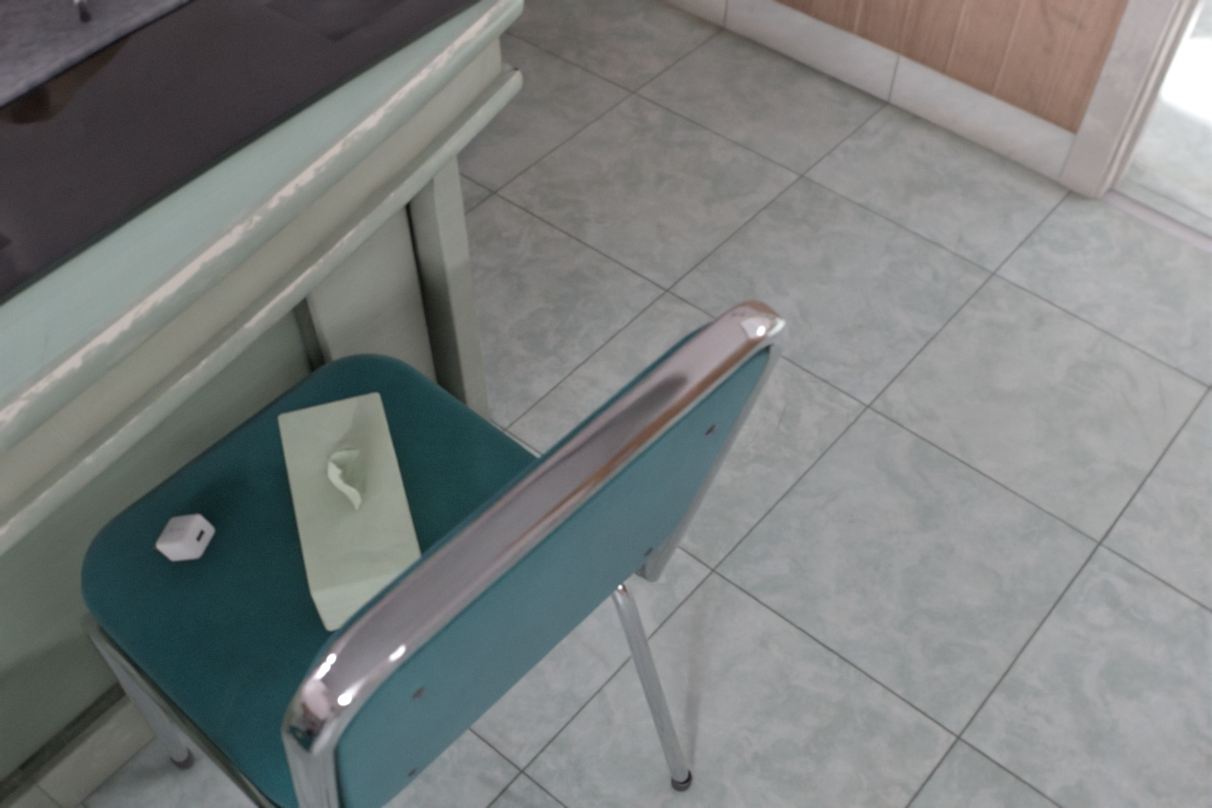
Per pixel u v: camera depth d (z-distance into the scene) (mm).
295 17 951
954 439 1655
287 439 990
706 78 2141
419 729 696
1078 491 1602
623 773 1383
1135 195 1949
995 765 1380
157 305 788
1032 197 1946
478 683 733
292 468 973
